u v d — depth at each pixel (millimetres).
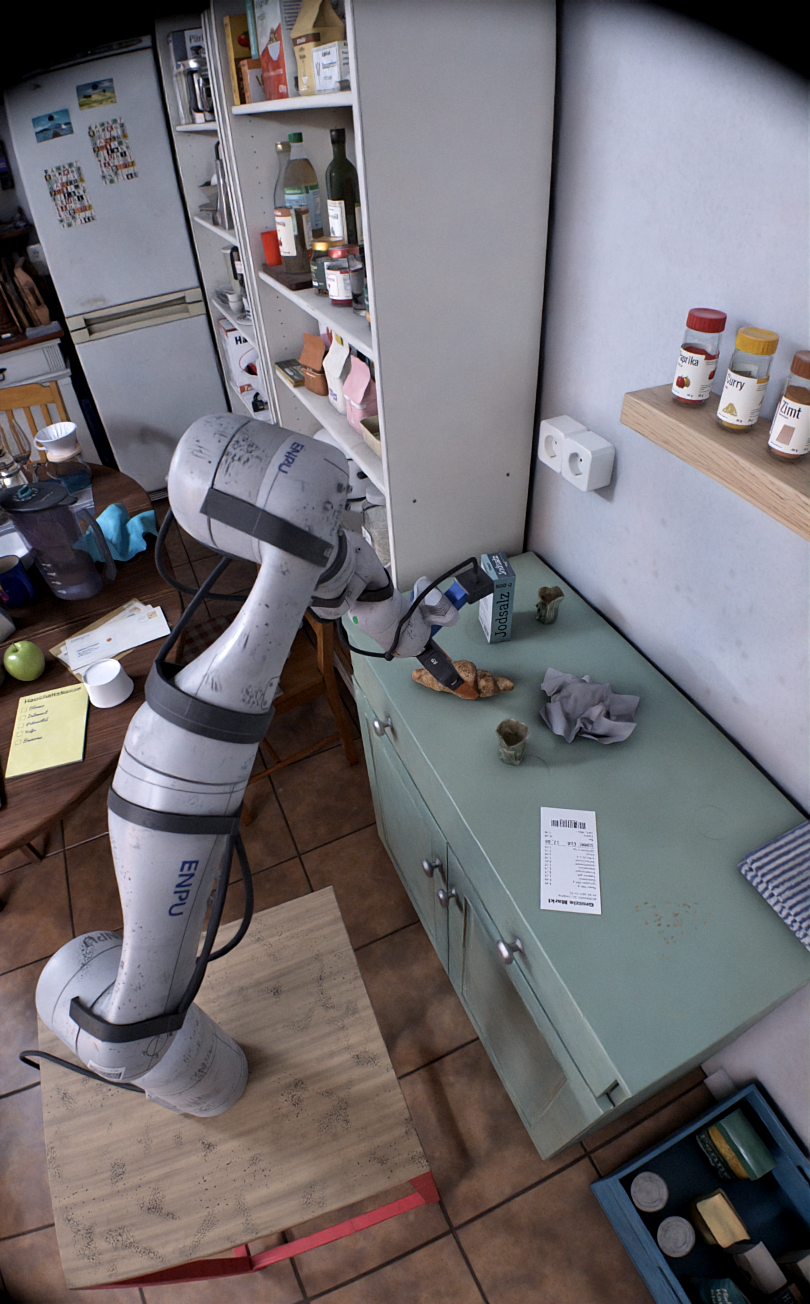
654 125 674
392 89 694
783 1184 1139
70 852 1860
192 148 1872
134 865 423
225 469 385
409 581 1250
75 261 2367
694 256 710
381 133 726
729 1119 1136
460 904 1095
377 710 1186
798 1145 1104
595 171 791
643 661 1066
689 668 1002
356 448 1263
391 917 1686
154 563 1566
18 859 1847
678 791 887
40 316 2565
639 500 974
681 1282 1088
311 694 1721
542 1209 1216
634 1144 1289
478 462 1134
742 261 655
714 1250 1123
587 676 1019
